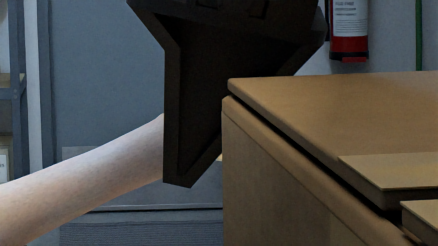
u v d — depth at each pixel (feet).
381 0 13.347
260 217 0.783
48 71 13.593
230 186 0.905
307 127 0.697
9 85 12.418
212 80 1.132
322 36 1.006
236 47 1.110
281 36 1.005
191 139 1.169
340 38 12.904
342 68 13.443
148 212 13.938
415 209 0.479
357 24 12.832
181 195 13.919
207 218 13.530
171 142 1.161
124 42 13.779
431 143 0.630
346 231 0.558
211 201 13.910
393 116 0.725
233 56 1.115
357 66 13.433
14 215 1.084
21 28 13.460
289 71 1.060
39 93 13.636
